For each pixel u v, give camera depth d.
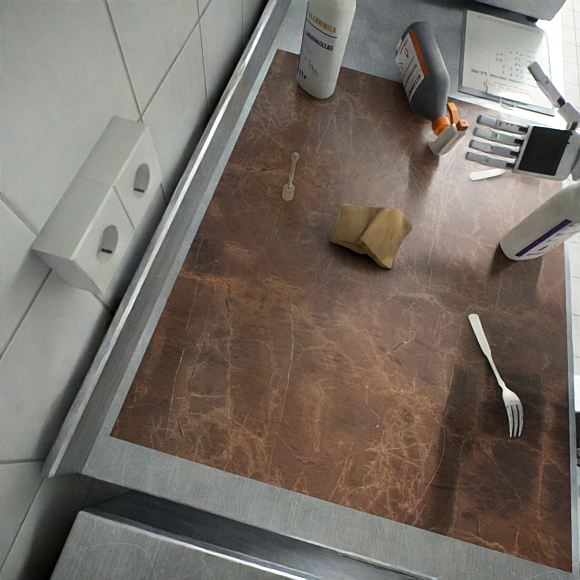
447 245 0.681
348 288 0.631
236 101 0.696
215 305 0.598
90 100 0.349
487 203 0.727
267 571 0.474
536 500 0.533
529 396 0.590
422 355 0.599
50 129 0.310
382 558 0.491
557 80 0.890
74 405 0.443
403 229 0.655
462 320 0.628
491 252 0.685
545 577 0.499
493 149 0.640
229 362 0.567
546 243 0.621
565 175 0.618
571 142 0.606
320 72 0.732
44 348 0.393
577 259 1.781
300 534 0.493
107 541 0.470
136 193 0.429
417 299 0.635
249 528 0.679
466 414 0.570
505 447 0.557
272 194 0.687
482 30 0.930
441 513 0.516
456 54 0.891
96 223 0.348
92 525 0.475
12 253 0.310
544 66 0.899
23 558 0.480
